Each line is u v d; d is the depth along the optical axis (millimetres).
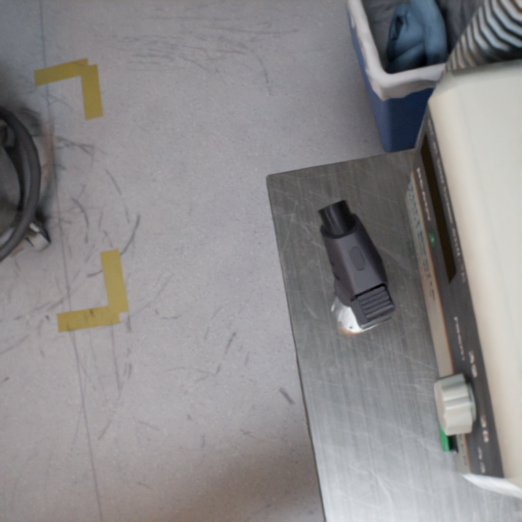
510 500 761
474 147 541
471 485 767
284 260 823
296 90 1769
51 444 1668
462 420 590
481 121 544
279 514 1607
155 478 1639
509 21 602
